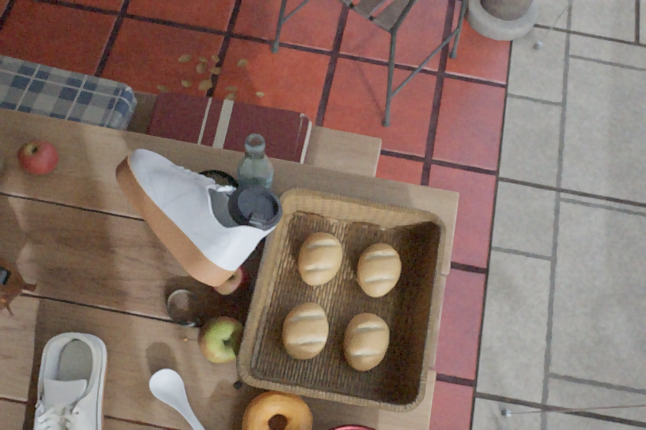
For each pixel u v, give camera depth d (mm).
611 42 2210
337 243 1021
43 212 1046
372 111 2038
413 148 2000
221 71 2048
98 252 1029
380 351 961
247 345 909
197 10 2131
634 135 2078
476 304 1830
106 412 941
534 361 1781
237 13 2142
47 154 1028
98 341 961
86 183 1070
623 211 1974
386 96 1883
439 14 2199
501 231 1919
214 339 926
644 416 1748
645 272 1904
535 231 1927
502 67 2137
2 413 930
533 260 1892
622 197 1991
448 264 1065
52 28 2063
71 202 1056
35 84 1405
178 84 2022
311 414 938
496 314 1823
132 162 976
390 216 1030
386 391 974
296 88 2048
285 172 1104
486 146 2022
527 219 1939
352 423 961
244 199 931
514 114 2073
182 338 988
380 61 2114
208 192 975
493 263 1879
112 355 971
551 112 2087
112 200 1062
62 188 1063
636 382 1781
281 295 1016
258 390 968
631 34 2229
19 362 958
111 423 936
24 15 2074
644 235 1949
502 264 1880
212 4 2144
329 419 961
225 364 979
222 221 954
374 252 1010
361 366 949
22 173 1068
